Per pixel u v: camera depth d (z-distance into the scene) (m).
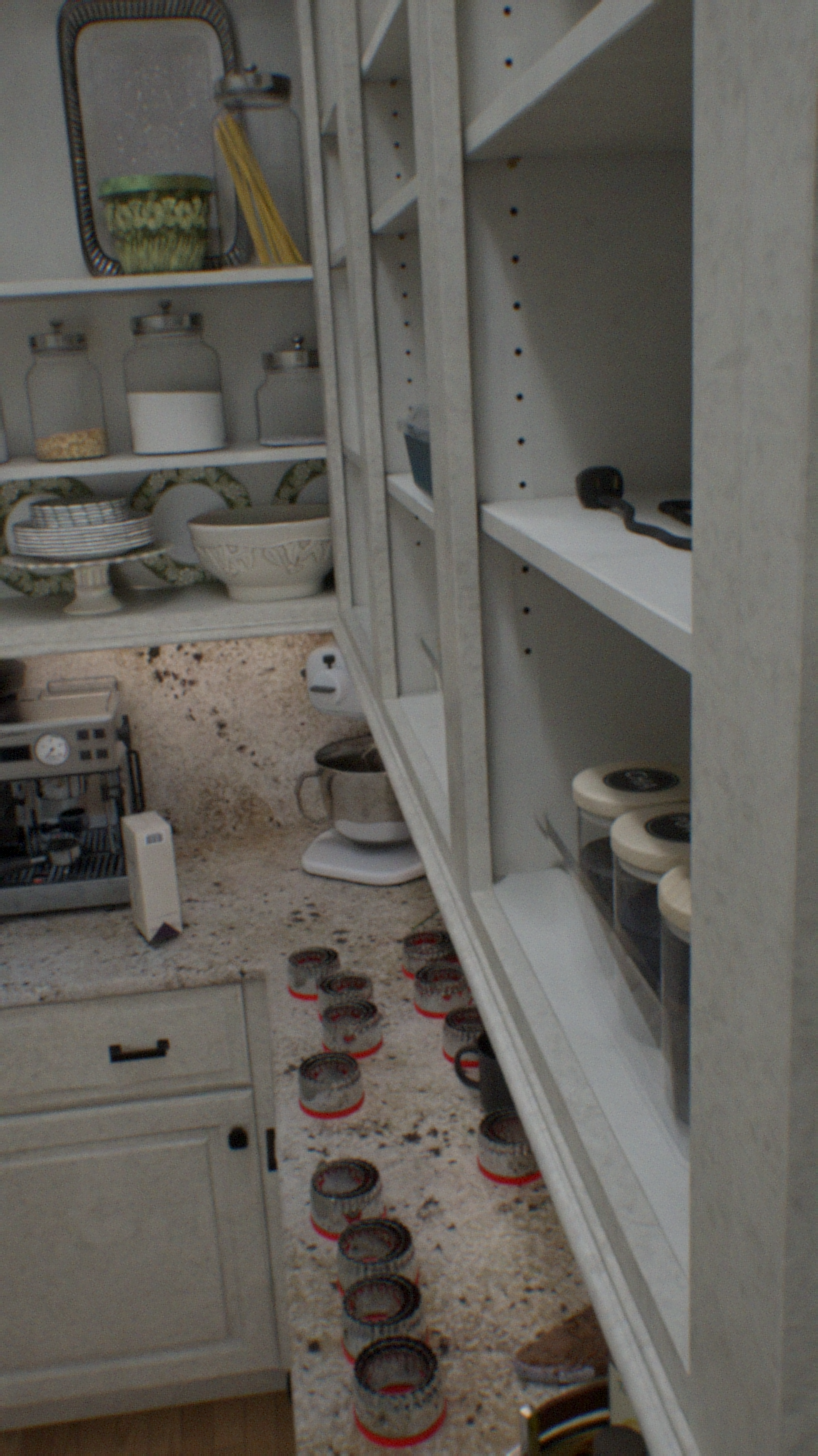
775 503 0.380
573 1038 0.821
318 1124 1.653
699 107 0.411
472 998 1.945
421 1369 1.199
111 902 2.316
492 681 1.032
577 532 0.813
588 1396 1.123
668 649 0.565
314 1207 1.443
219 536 2.245
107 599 2.324
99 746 2.261
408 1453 1.155
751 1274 0.463
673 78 0.663
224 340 2.437
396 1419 1.154
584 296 0.961
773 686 0.394
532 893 1.038
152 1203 2.204
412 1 0.929
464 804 1.033
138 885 2.157
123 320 2.406
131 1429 2.386
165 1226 2.219
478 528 0.997
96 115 2.300
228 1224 2.244
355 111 1.445
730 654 0.427
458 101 0.890
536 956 0.932
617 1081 0.771
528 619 1.022
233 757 2.649
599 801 0.840
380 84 1.465
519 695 1.037
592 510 0.909
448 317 0.927
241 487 2.493
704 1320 0.523
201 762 2.643
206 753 2.639
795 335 0.357
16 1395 2.271
